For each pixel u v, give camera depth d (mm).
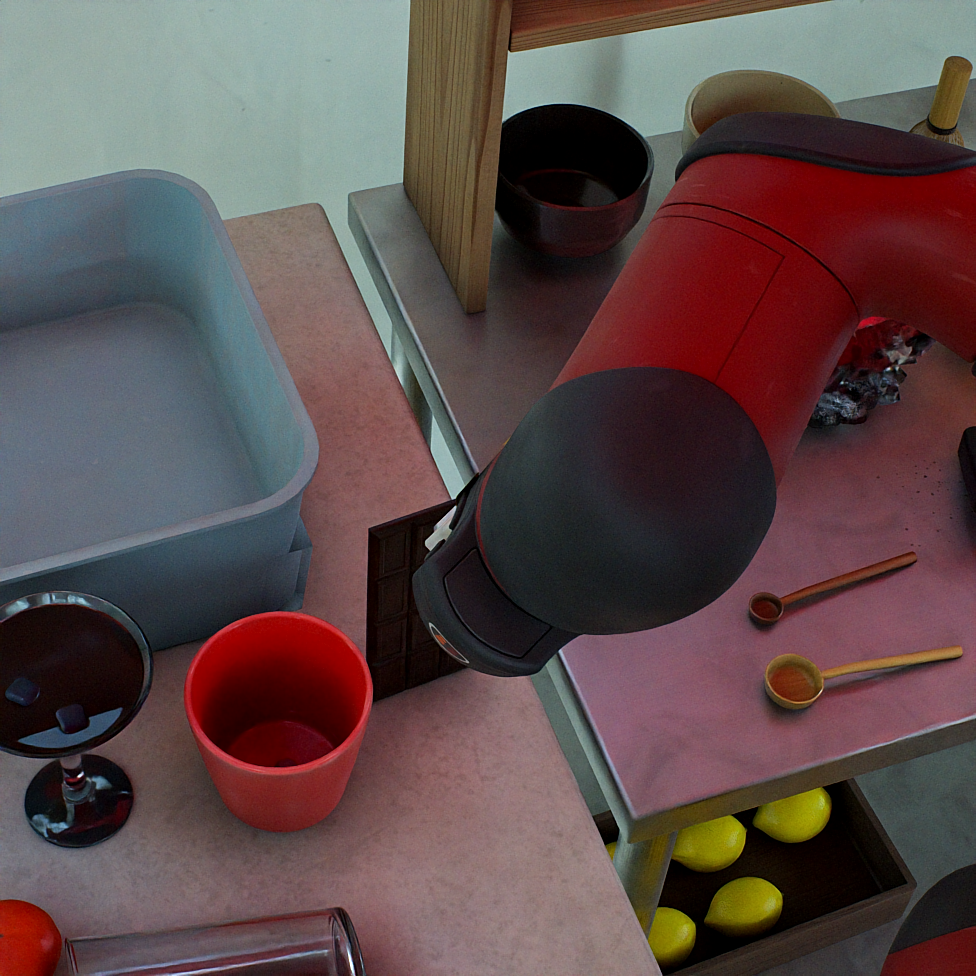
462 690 1201
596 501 638
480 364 1380
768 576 1275
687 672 1221
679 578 648
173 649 1206
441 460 2054
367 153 1680
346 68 1587
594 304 1427
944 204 669
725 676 1221
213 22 1540
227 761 1047
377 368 1371
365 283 1801
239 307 1227
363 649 1216
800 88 1497
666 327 661
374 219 1470
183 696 1184
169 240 1317
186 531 1096
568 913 1107
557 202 1479
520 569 687
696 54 1730
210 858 1114
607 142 1467
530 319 1412
